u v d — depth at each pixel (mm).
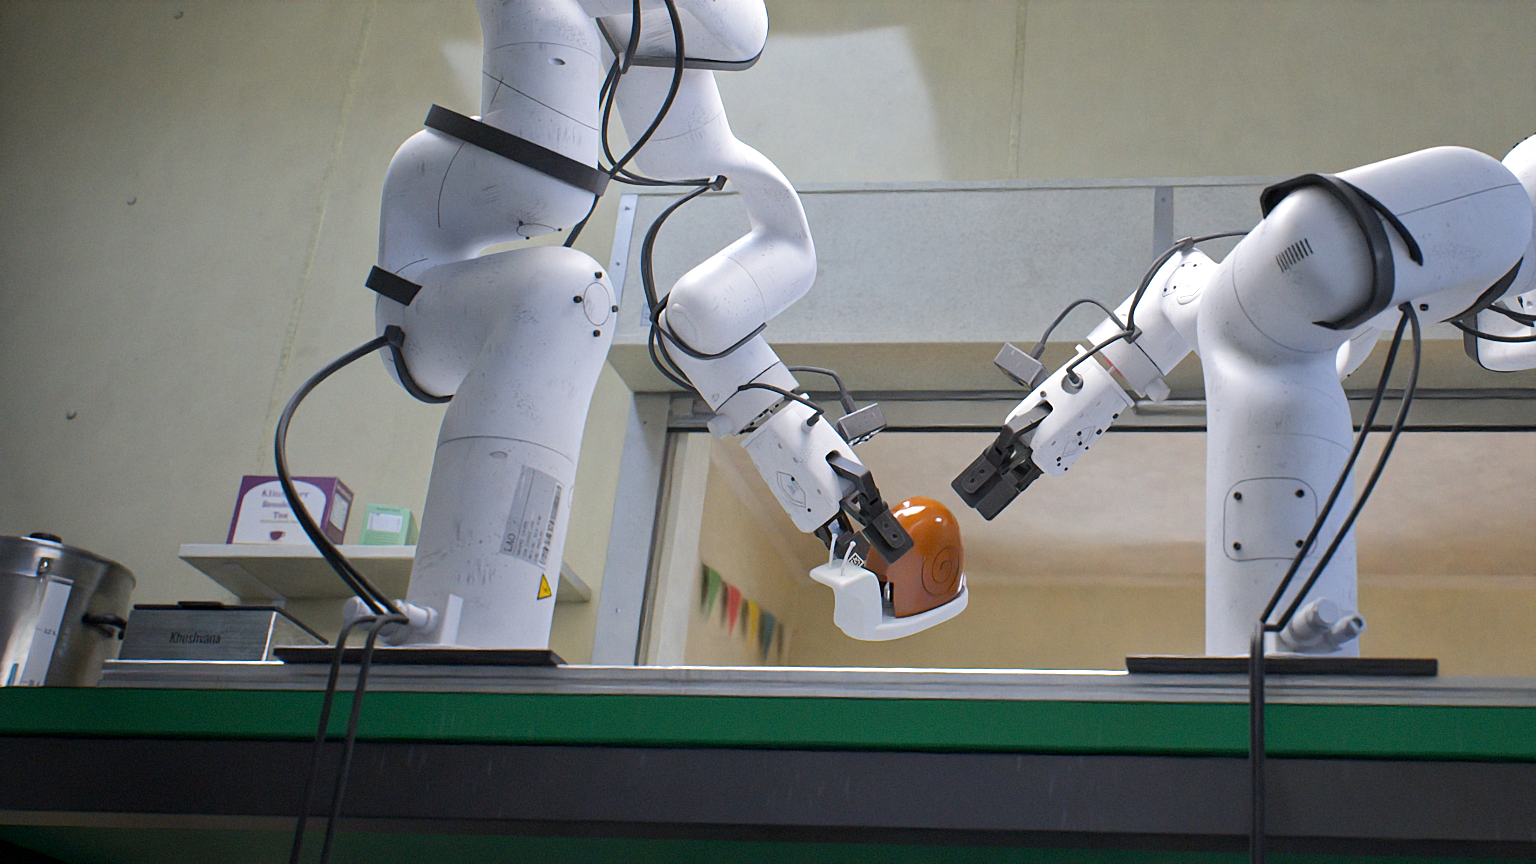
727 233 3097
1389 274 1268
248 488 3096
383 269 1449
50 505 3280
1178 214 3022
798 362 3052
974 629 8285
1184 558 8078
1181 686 1183
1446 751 1133
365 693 1230
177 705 1241
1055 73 3453
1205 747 1151
